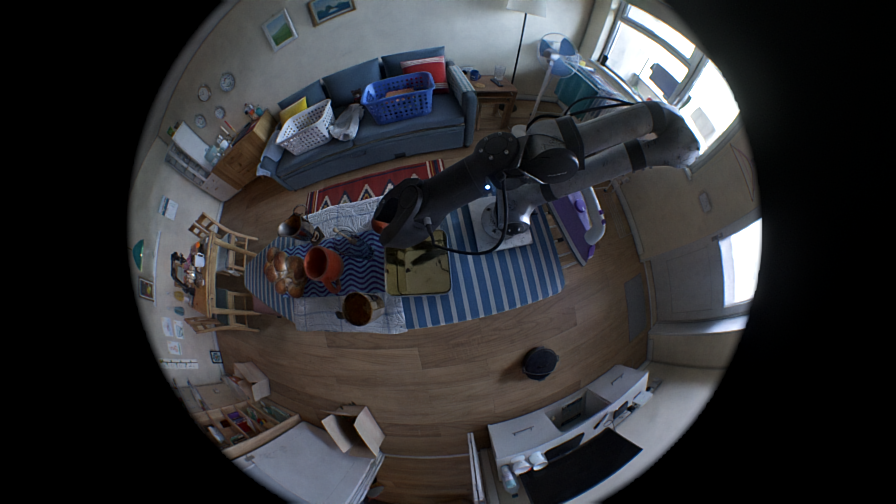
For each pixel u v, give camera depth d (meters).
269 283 0.432
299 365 1.024
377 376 1.044
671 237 0.765
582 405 0.739
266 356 1.004
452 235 0.468
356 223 0.490
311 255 0.394
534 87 1.793
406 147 1.492
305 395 0.901
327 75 1.214
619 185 1.364
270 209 1.594
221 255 0.931
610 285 1.172
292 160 1.248
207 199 1.322
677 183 0.624
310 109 1.131
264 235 1.481
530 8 0.606
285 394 0.858
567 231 0.441
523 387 0.965
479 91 1.307
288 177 1.371
